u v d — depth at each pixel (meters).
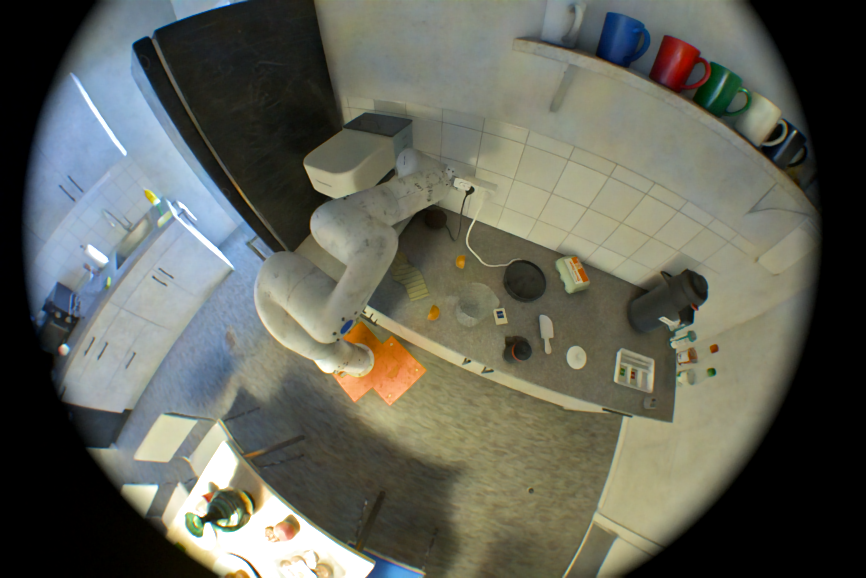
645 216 0.552
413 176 0.425
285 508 0.381
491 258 0.890
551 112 0.525
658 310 0.529
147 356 0.987
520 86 0.520
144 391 0.920
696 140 0.319
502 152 0.705
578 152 0.561
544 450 0.956
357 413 1.178
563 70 0.425
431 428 1.124
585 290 0.774
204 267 1.510
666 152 0.397
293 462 0.910
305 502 0.736
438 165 0.586
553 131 0.566
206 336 1.401
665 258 0.589
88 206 0.649
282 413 1.122
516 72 0.496
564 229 0.793
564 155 0.594
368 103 0.804
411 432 1.108
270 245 0.811
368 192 0.370
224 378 1.207
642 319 0.598
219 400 1.088
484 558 0.501
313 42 0.597
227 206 0.718
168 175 1.298
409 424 1.142
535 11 0.353
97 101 0.497
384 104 0.777
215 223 1.934
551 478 0.820
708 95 0.185
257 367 1.309
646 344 0.593
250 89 0.498
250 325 1.519
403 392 1.269
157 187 1.227
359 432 1.097
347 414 1.169
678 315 0.457
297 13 0.481
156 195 1.234
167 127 0.442
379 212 0.362
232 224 2.151
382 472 0.931
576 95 0.456
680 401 0.618
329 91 0.778
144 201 1.136
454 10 0.433
